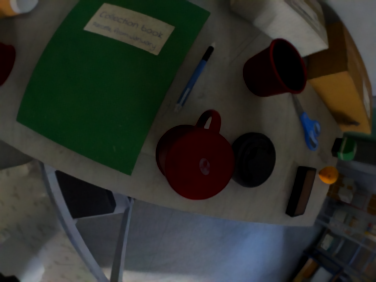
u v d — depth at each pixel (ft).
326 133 1.062
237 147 0.750
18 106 0.485
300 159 0.983
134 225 3.606
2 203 0.551
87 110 0.562
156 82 0.617
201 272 4.457
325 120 1.036
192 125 0.738
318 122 0.951
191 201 0.797
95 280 0.807
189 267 4.277
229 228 4.368
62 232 0.709
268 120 0.848
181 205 0.786
